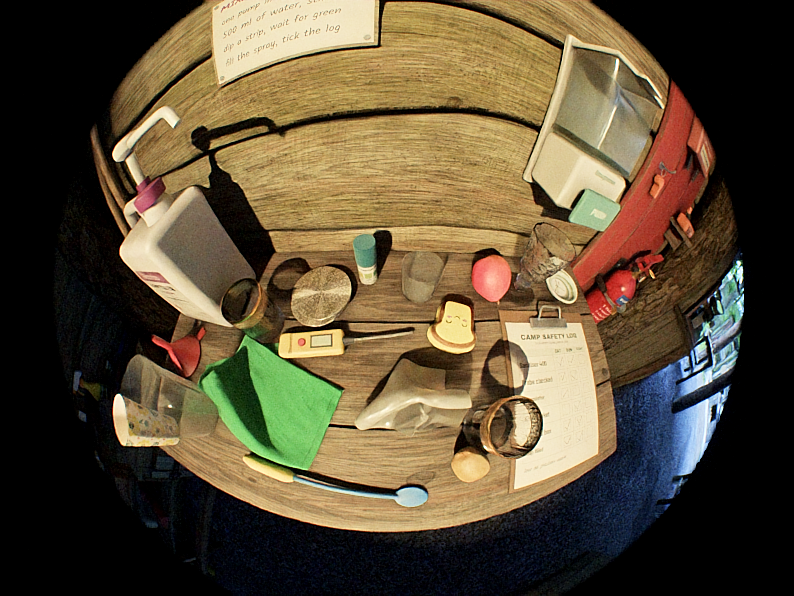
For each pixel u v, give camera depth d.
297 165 0.253
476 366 0.293
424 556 0.459
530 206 0.313
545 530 0.434
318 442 0.222
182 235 0.165
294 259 0.395
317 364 0.286
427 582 0.305
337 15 0.073
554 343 0.307
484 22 0.079
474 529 0.555
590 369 0.274
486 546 0.461
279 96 0.156
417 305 0.349
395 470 0.210
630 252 0.351
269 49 0.091
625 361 0.693
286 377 0.266
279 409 0.236
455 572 0.349
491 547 0.450
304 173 0.266
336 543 0.498
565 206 0.198
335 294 0.331
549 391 0.261
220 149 0.204
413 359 0.298
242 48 0.073
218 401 0.187
